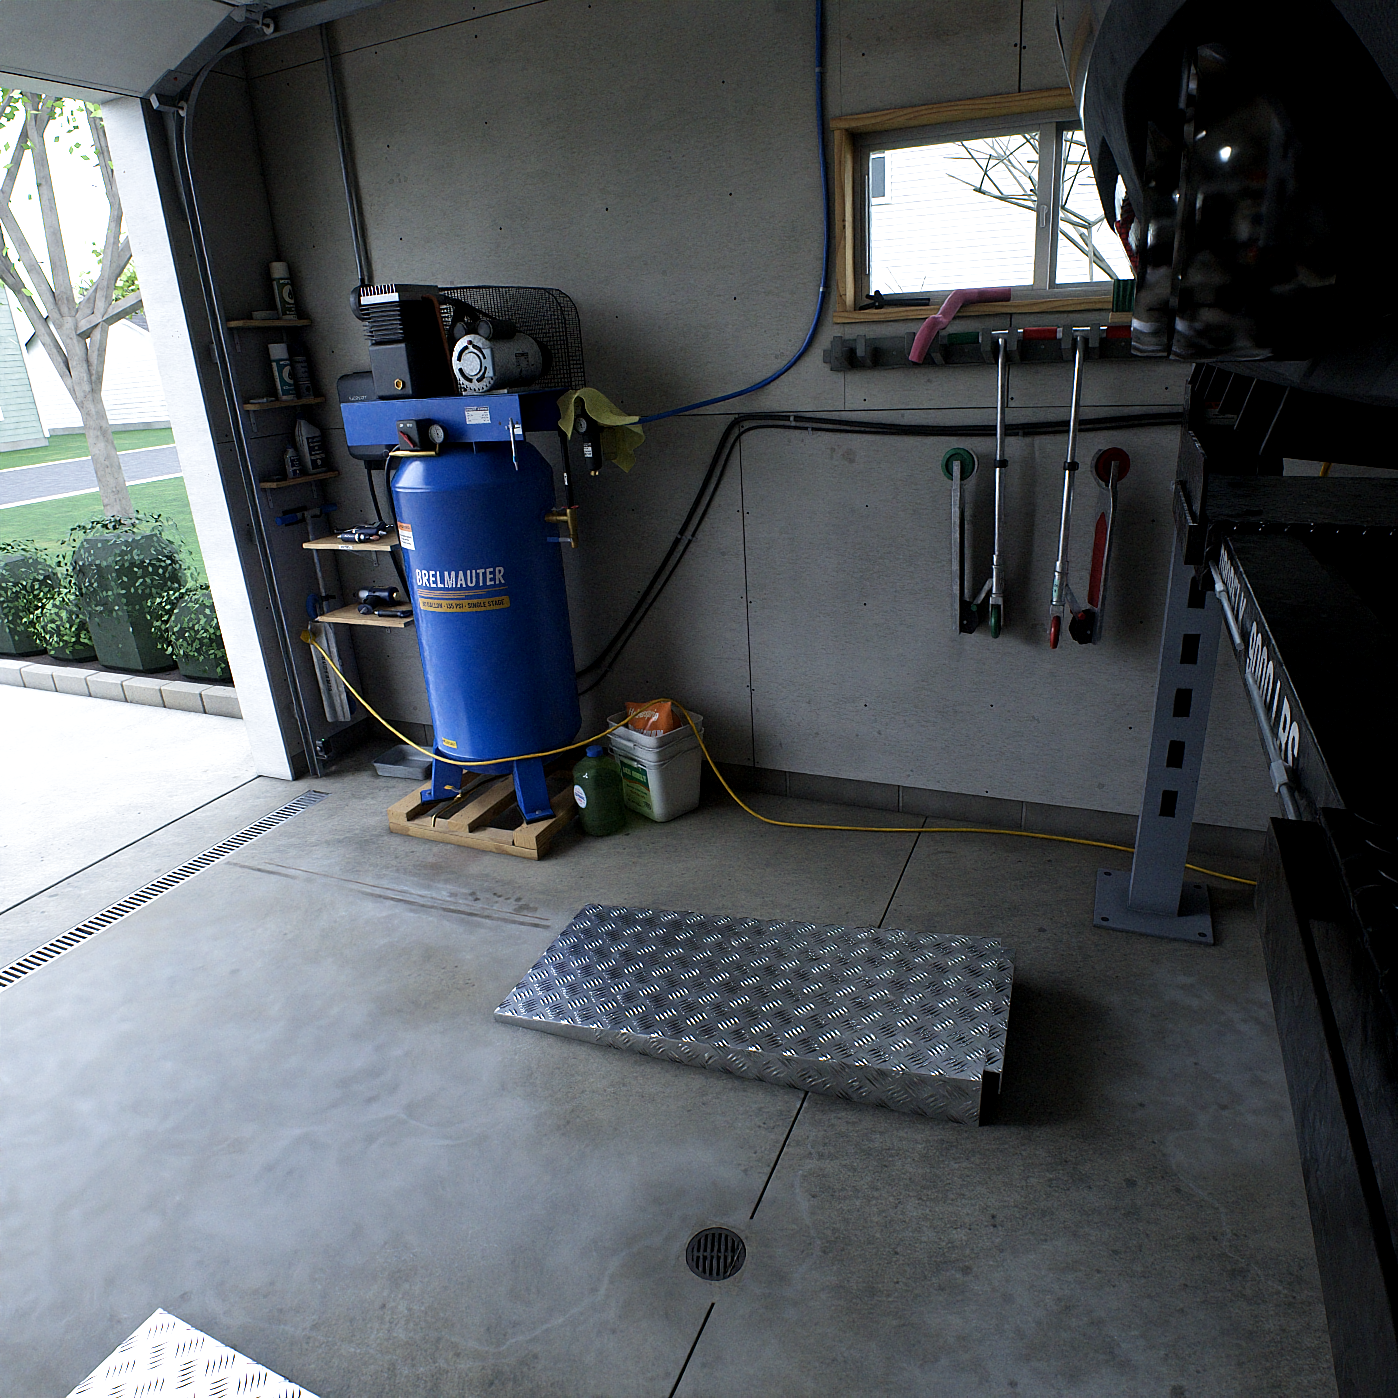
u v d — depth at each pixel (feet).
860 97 7.941
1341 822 1.730
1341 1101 1.142
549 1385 4.685
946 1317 4.910
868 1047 6.438
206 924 8.945
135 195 9.604
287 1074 6.948
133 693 15.303
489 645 9.452
